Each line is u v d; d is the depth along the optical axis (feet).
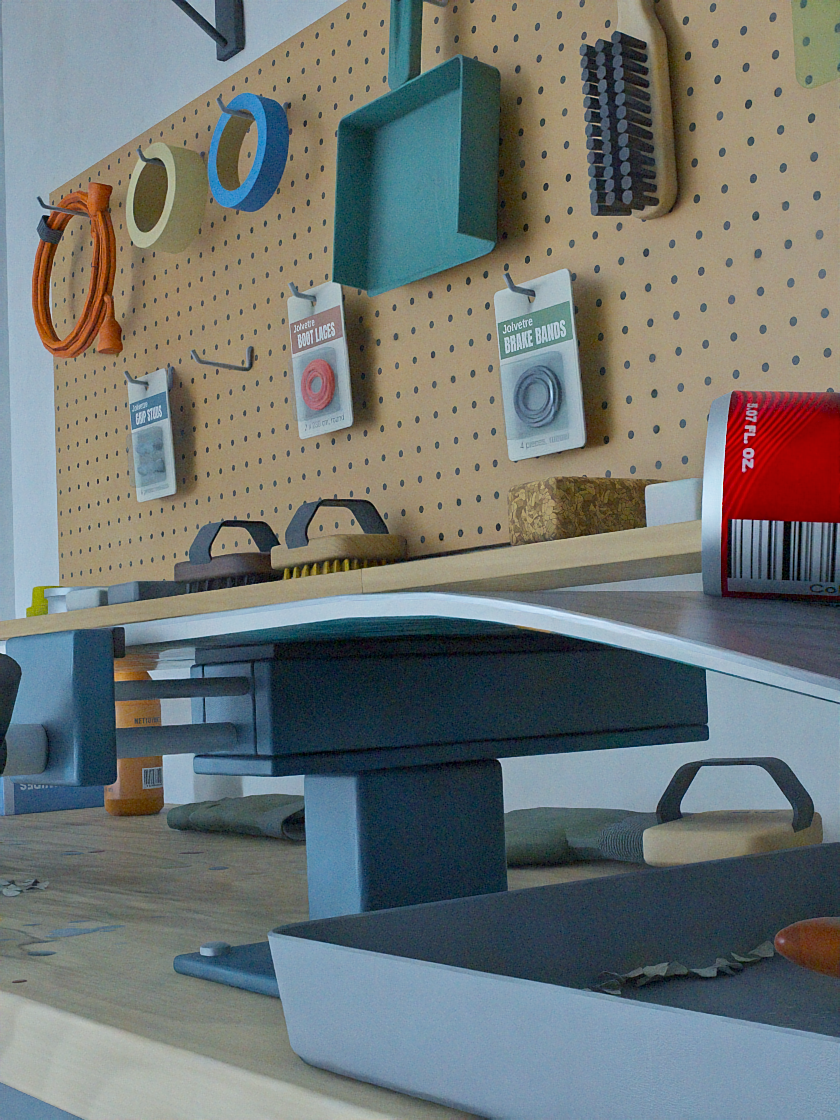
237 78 5.219
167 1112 1.748
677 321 3.636
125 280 5.846
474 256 4.042
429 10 4.393
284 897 2.967
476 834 2.253
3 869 3.667
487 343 4.179
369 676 2.125
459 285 4.275
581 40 3.900
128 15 6.027
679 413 3.629
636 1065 1.219
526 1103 1.331
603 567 3.335
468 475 4.237
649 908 2.003
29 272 6.735
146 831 4.527
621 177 3.577
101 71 6.206
